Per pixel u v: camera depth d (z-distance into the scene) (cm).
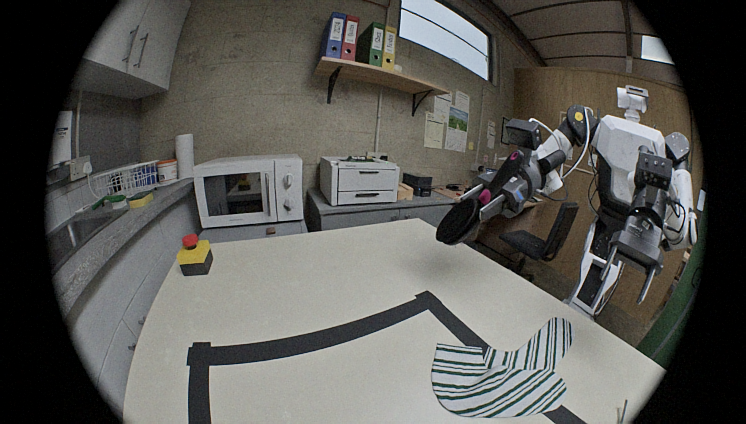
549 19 107.1
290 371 18.3
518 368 17.7
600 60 110.9
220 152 91.7
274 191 71.6
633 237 12.4
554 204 170.1
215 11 51.2
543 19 113.8
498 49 157.9
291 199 73.7
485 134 186.8
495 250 207.7
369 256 47.9
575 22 81.1
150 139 62.4
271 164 67.6
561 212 94.9
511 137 31.7
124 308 15.8
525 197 31.0
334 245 51.4
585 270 38.2
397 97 131.1
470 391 15.7
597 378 9.2
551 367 15.7
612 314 77.9
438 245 55.8
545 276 156.8
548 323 24.5
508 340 23.4
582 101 113.1
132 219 23.8
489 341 24.0
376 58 96.1
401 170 153.7
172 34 35.7
